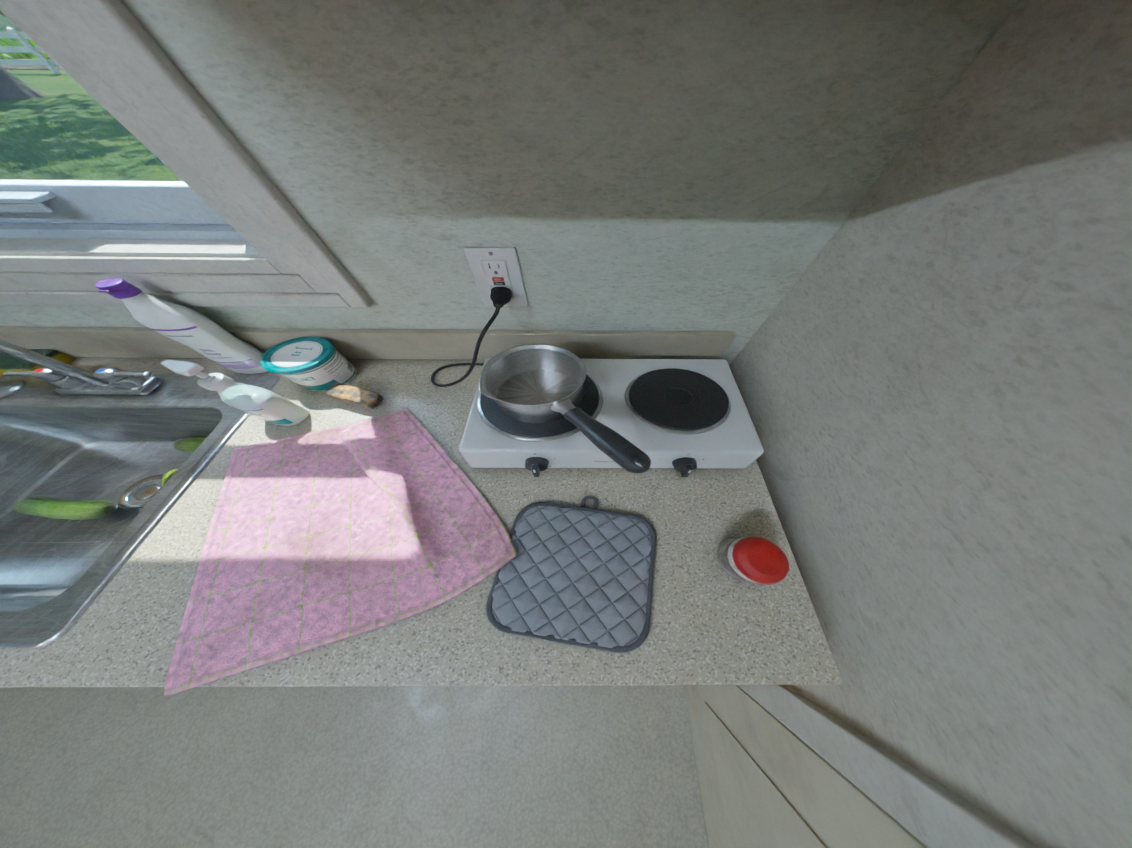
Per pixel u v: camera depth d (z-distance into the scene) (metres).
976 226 0.252
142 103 0.273
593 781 0.831
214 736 0.876
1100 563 0.190
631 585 0.374
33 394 0.561
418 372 0.608
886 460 0.324
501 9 0.232
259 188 0.333
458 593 0.372
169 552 0.402
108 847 0.758
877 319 0.335
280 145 0.310
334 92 0.274
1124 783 0.182
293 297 0.476
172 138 0.296
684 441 0.433
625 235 0.398
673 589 0.381
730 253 0.422
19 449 0.604
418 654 0.340
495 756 0.858
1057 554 0.208
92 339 0.571
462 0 0.228
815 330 0.424
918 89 0.272
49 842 0.762
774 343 0.515
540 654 0.341
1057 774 0.207
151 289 0.467
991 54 0.243
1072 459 0.202
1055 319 0.209
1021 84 0.226
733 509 0.444
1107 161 0.189
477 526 0.422
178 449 0.643
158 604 0.366
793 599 0.376
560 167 0.327
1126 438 0.182
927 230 0.287
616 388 0.494
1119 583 0.184
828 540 0.399
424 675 0.329
